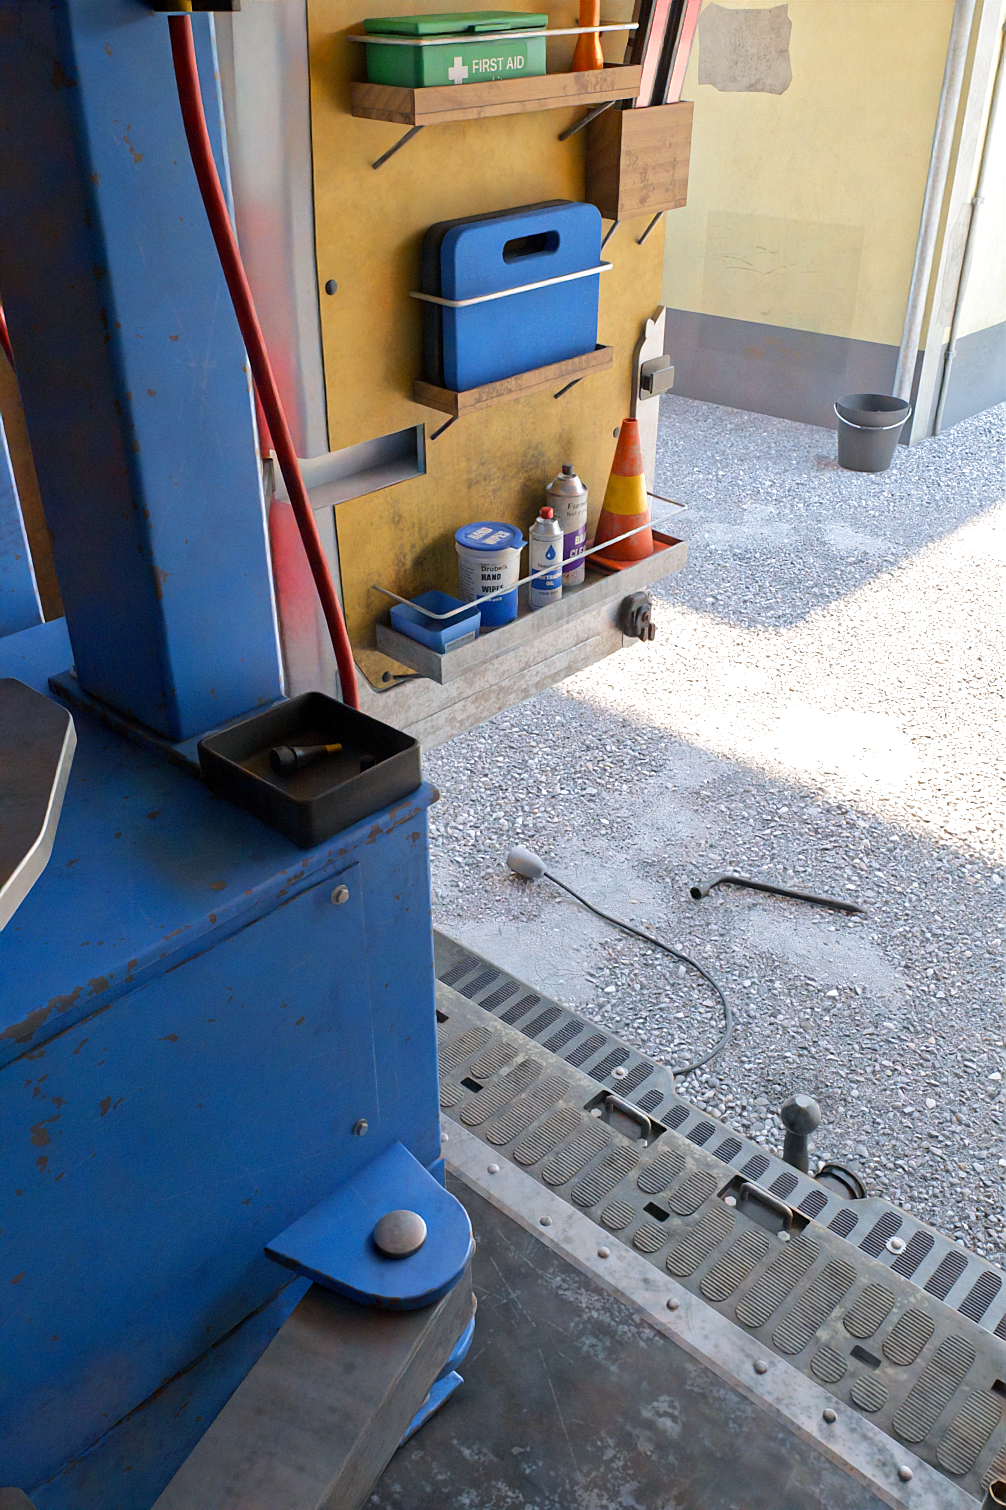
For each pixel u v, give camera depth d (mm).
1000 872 2685
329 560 1748
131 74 672
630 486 2014
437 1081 980
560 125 1725
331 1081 870
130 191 694
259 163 1478
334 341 1599
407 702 1969
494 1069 1443
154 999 715
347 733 874
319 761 860
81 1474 822
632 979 2397
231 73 1442
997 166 5022
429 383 1707
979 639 3698
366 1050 888
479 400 1701
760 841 2790
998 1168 2007
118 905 729
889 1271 1218
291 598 1803
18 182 719
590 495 2102
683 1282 1203
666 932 2522
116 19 656
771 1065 2204
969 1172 1996
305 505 786
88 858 770
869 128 4931
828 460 5161
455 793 2980
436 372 1701
